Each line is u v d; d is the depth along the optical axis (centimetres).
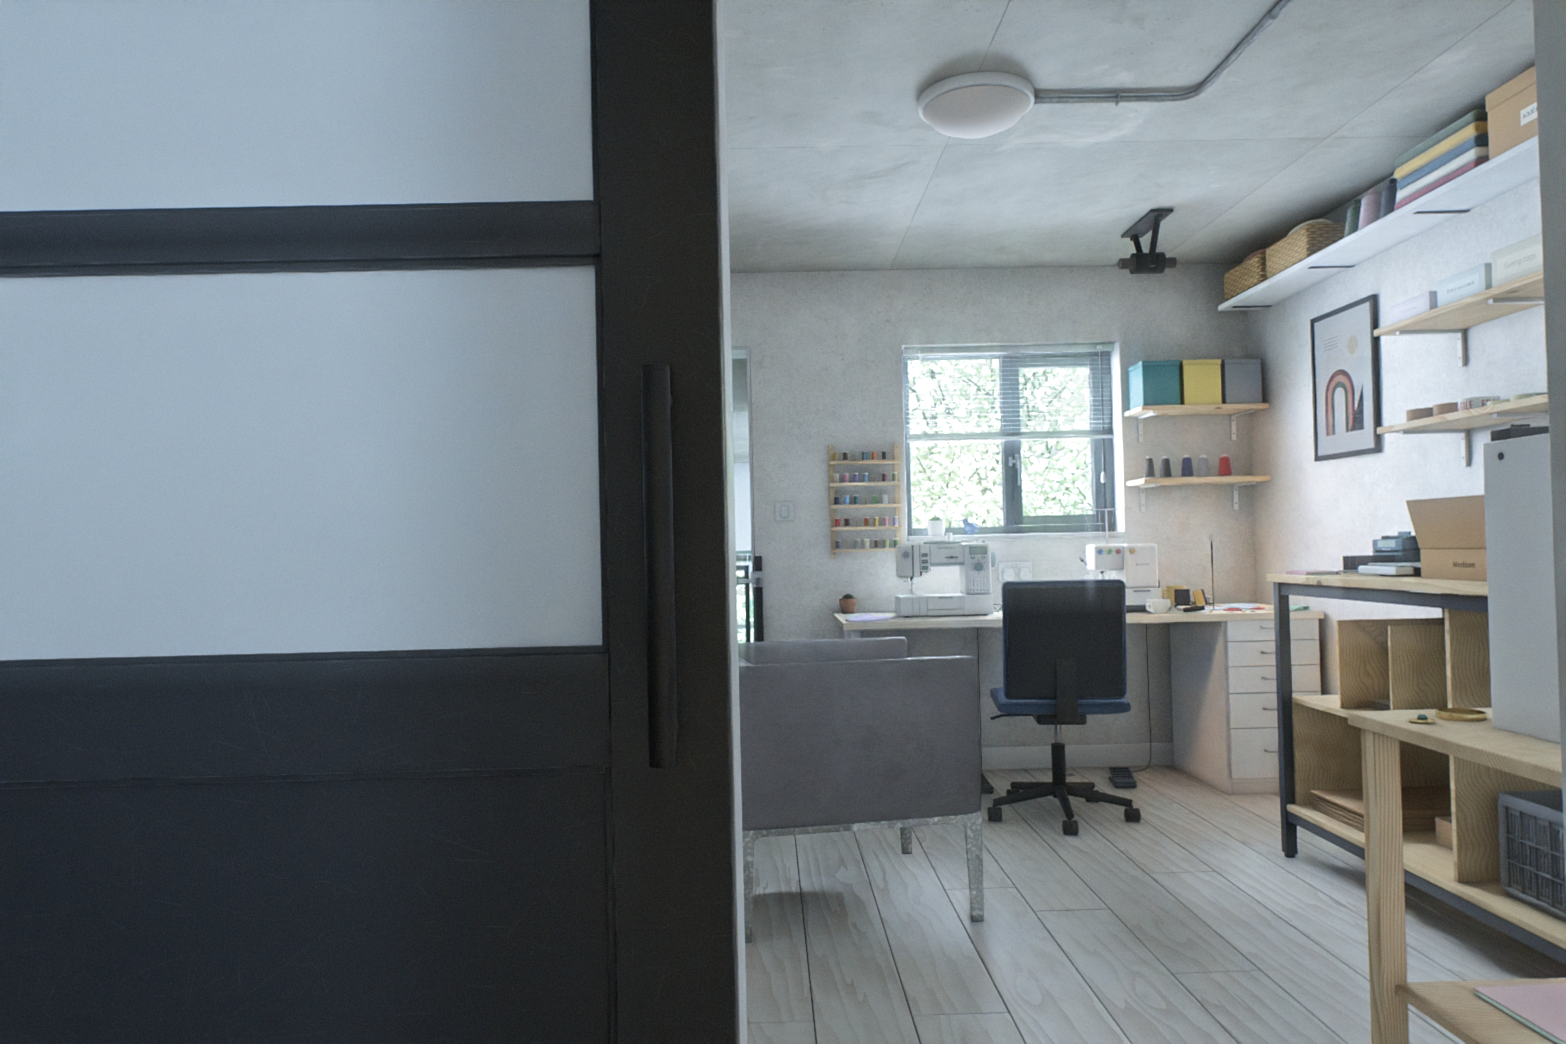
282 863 84.3
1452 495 343.6
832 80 285.7
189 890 84.2
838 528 474.7
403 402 85.2
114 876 84.1
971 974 251.7
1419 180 327.9
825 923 288.1
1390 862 166.8
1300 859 335.2
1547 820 233.1
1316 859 334.8
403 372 85.2
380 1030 84.2
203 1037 84.0
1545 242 111.7
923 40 264.2
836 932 281.2
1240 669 420.4
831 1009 234.4
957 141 331.0
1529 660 148.0
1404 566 297.5
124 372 84.9
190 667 83.2
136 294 85.0
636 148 84.5
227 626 84.6
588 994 84.5
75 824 84.2
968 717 286.1
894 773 281.3
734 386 636.8
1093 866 333.0
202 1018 84.0
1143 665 481.6
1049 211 403.2
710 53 84.7
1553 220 110.5
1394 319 339.0
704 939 83.3
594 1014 84.5
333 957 84.3
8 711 82.9
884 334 482.8
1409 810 302.1
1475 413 296.0
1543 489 144.6
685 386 84.1
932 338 483.1
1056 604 368.9
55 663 83.6
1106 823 383.2
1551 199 110.7
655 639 77.7
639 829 83.4
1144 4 249.1
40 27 85.4
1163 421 483.9
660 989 83.2
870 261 467.9
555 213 84.3
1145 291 484.9
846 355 482.3
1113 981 245.8
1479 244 328.0
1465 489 337.2
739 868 97.4
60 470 84.7
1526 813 240.4
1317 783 335.4
